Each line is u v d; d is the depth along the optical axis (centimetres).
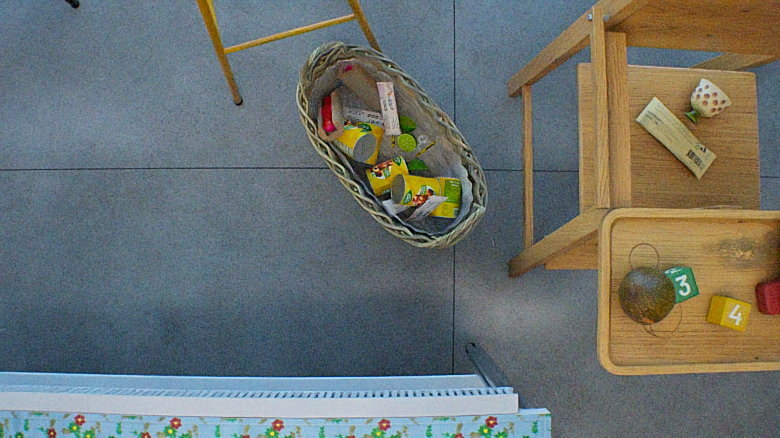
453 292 154.8
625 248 78.1
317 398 84.7
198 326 154.4
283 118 156.4
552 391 153.9
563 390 153.9
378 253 155.2
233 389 131.0
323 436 84.2
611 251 78.0
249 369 154.0
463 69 157.0
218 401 84.6
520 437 84.2
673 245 78.1
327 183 155.8
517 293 154.9
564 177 156.0
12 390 85.9
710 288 77.9
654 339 77.7
